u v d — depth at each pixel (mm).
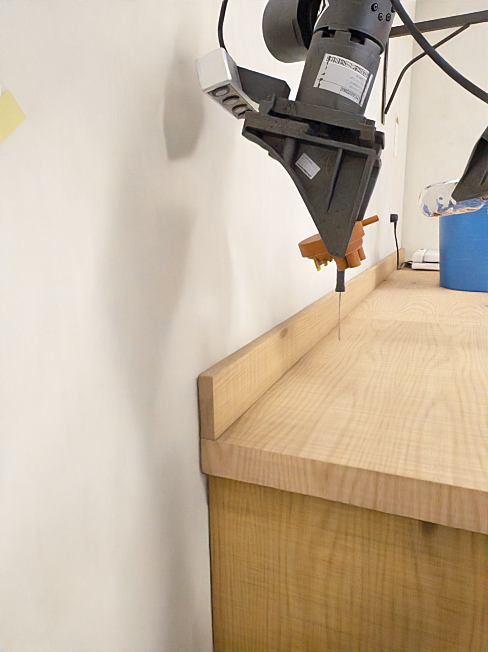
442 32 2239
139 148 374
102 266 343
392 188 1964
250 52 557
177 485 467
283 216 708
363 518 462
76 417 329
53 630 324
